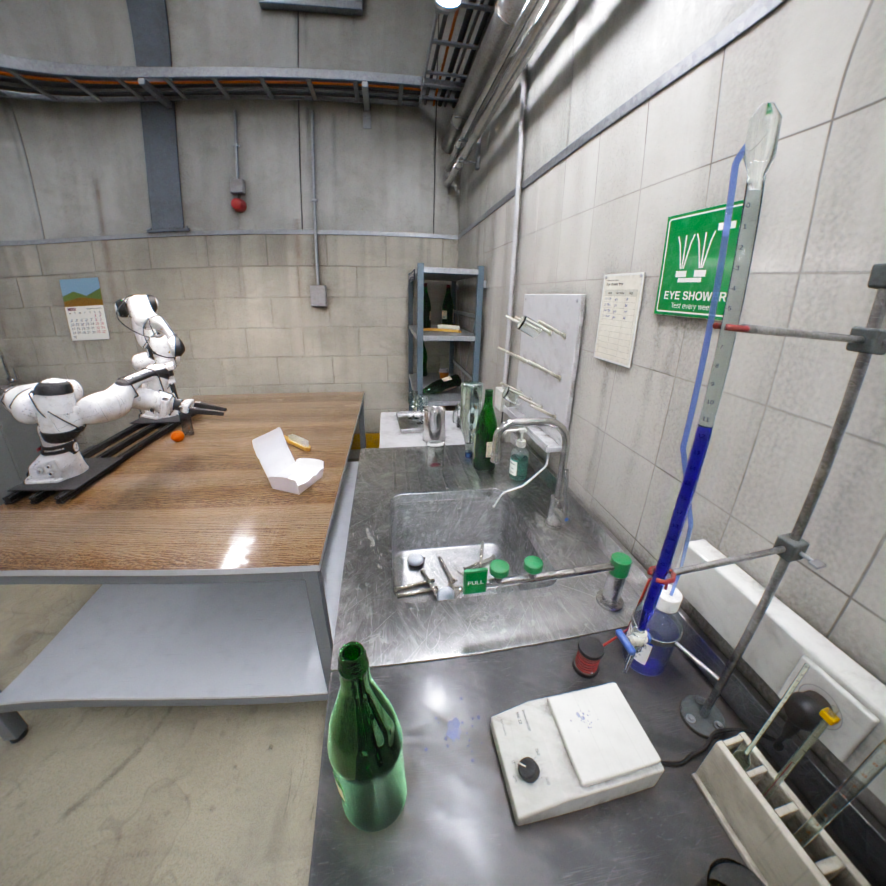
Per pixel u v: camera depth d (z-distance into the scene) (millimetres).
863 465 372
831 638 398
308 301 2684
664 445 722
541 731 460
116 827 869
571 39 941
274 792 998
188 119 2118
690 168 601
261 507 1197
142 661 1163
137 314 1669
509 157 1539
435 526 1242
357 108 2295
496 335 1854
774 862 323
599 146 874
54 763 988
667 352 704
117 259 2322
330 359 2861
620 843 369
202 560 930
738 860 349
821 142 385
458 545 1288
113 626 1283
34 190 2061
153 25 1876
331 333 2795
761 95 449
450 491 1205
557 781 400
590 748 427
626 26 708
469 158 2274
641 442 794
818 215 402
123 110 2015
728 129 512
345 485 2513
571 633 681
